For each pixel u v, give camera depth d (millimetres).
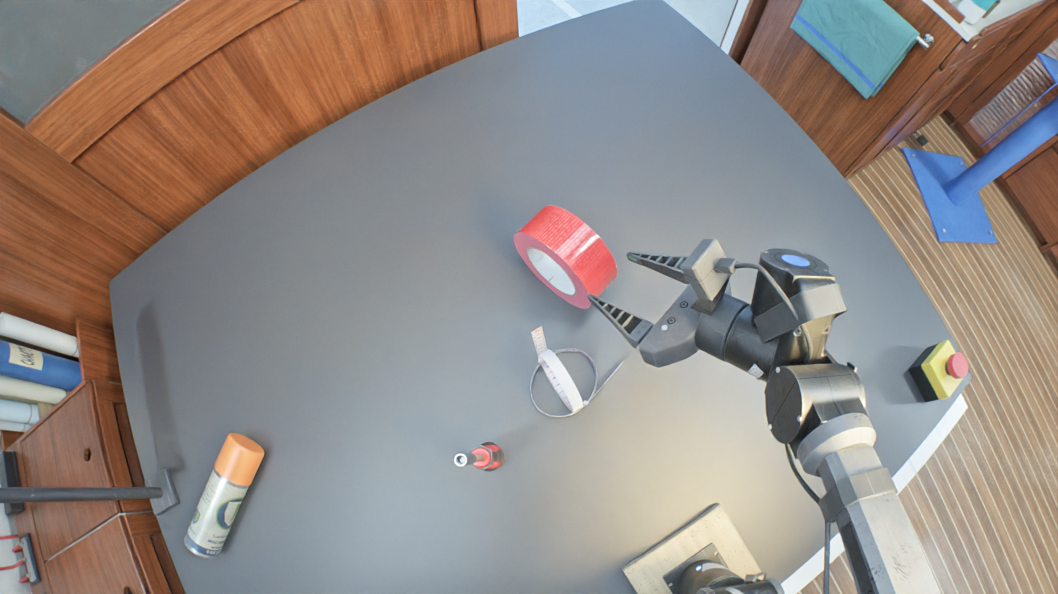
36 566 602
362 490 535
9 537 606
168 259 649
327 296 617
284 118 786
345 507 528
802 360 301
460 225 645
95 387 770
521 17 1878
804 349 297
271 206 669
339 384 578
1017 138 1091
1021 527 1094
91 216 617
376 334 599
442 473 542
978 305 1398
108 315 892
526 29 1847
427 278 622
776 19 1252
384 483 538
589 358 574
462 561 508
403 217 652
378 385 577
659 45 760
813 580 1136
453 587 497
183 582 483
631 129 694
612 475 537
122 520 668
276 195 676
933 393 521
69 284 728
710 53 756
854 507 202
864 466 219
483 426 560
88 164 546
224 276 633
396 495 534
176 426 559
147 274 642
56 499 326
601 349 586
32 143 430
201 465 541
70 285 732
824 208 647
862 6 885
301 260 636
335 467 544
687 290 416
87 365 784
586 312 602
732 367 574
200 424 561
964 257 1468
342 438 556
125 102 511
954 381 499
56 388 767
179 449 548
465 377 579
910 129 1429
